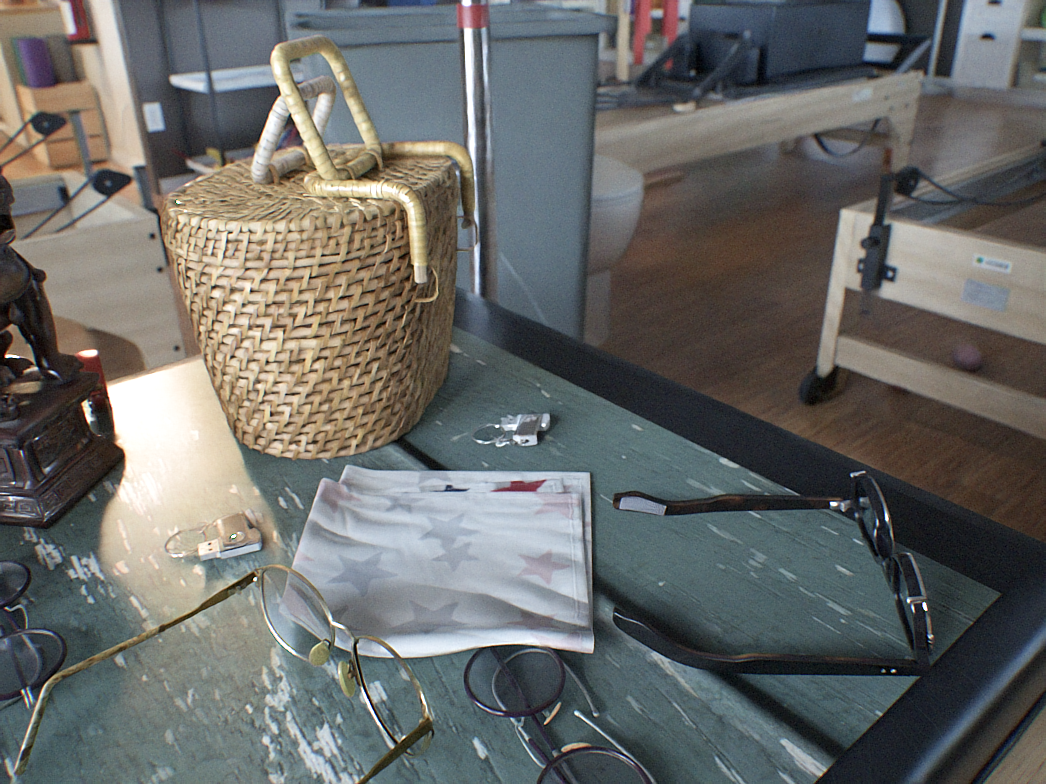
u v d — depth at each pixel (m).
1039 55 5.936
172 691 0.407
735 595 0.460
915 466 1.758
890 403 2.003
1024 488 1.677
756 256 2.982
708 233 3.234
